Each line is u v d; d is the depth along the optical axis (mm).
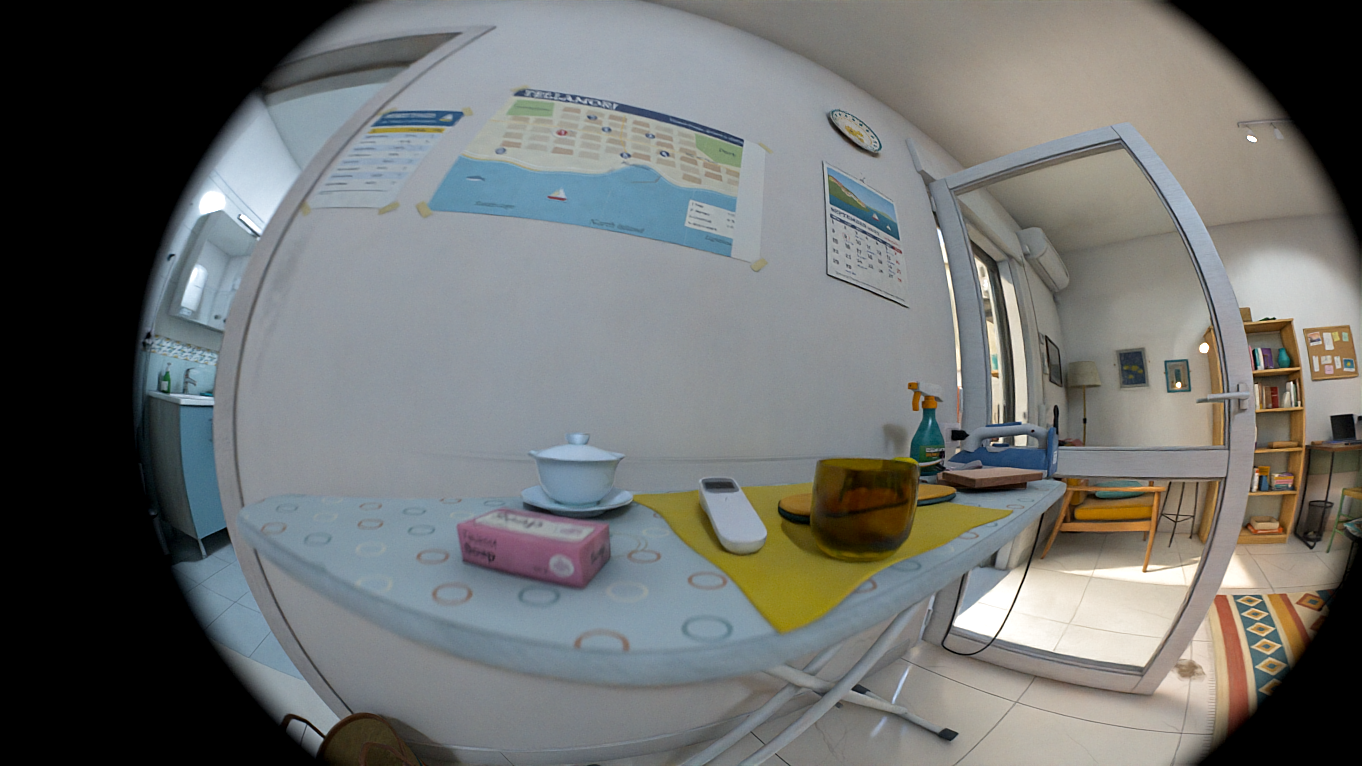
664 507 364
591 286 461
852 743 425
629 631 120
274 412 166
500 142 352
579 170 439
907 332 861
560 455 287
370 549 112
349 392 258
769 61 719
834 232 738
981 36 482
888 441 786
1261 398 648
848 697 384
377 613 68
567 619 120
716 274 574
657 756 359
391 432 295
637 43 463
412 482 305
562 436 431
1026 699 434
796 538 280
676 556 226
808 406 661
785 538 280
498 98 322
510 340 398
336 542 96
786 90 736
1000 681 566
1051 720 298
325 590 58
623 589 163
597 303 466
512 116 350
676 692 452
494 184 363
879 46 710
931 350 921
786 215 671
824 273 713
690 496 430
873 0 428
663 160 522
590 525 200
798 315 664
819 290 700
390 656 188
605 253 472
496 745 204
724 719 490
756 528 248
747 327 601
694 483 530
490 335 382
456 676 247
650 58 490
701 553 234
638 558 214
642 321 503
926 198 1066
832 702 322
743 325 597
